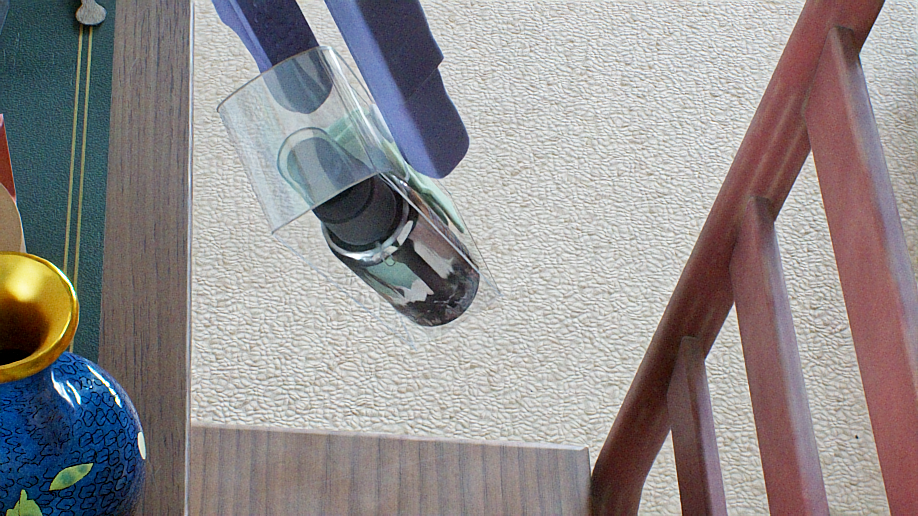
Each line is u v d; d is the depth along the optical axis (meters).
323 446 1.145
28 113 0.883
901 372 0.725
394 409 1.713
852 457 1.714
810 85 0.867
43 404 0.645
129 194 0.855
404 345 1.762
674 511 1.662
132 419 0.684
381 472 1.136
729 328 1.803
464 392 1.731
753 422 1.732
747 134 0.919
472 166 1.920
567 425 1.715
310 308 1.783
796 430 0.836
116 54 0.914
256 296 1.788
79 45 0.915
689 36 2.072
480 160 1.926
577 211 1.889
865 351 0.773
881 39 2.092
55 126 0.879
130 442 0.677
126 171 0.864
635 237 1.872
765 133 0.901
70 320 0.616
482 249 1.847
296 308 1.782
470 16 2.069
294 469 1.133
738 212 0.941
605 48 2.050
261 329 1.762
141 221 0.845
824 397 1.757
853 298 0.791
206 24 2.030
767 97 0.894
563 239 1.863
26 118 0.881
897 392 0.729
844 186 0.808
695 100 2.006
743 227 0.938
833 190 0.826
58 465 0.659
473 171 1.915
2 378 0.602
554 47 2.045
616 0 2.103
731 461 1.701
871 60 2.068
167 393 0.784
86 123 0.881
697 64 2.044
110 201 0.851
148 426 0.772
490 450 1.152
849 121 0.803
